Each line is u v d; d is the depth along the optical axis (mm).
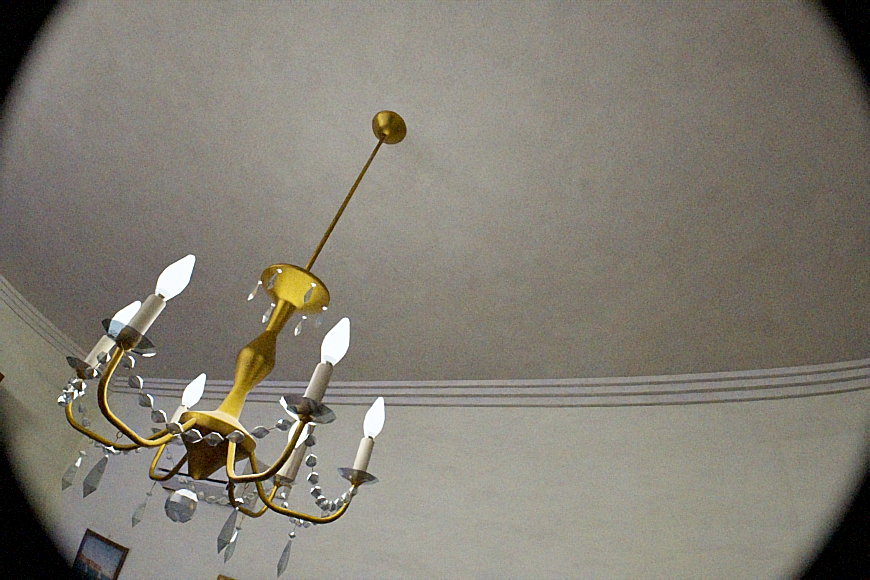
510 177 1389
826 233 1288
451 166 1399
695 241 1431
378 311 2063
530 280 1719
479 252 1657
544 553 1715
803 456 1603
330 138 1402
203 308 2356
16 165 1768
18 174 1814
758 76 1007
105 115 1475
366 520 2068
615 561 1602
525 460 2048
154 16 1169
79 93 1414
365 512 2102
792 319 1602
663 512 1673
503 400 2291
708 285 1562
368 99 1278
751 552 1434
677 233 1422
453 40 1109
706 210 1334
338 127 1367
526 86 1165
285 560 2024
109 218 1926
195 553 2181
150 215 1853
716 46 983
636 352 1935
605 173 1314
